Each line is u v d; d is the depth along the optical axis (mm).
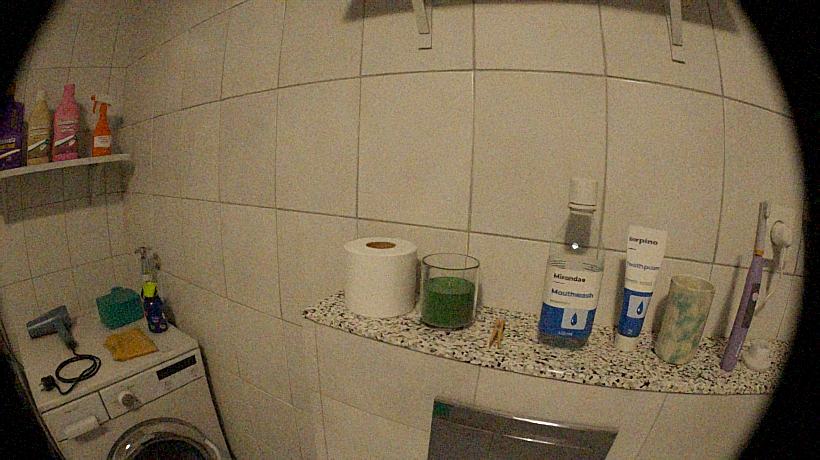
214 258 911
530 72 500
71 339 756
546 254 538
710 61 353
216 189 861
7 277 713
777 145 313
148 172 1042
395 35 585
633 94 432
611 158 468
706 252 412
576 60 463
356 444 567
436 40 555
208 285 948
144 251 1020
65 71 833
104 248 1142
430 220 616
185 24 861
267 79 730
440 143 585
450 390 464
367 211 668
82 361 718
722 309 403
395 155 625
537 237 540
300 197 734
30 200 805
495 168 552
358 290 541
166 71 928
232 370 977
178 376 906
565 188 508
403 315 555
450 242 606
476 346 461
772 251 329
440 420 450
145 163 1047
